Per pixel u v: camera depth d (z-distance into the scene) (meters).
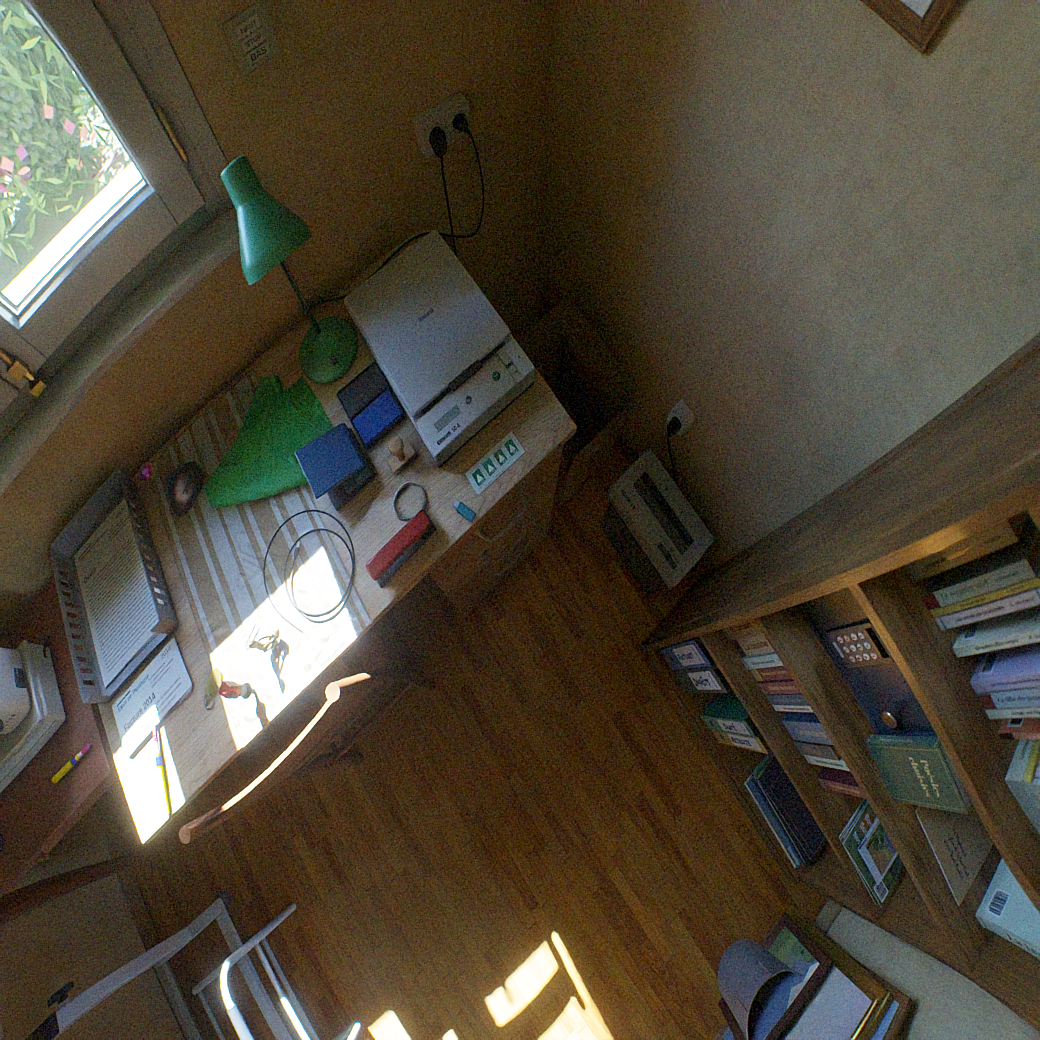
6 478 0.595
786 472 1.035
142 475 0.865
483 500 0.888
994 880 0.649
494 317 0.919
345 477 0.834
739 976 1.146
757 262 0.824
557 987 1.269
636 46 0.785
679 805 1.418
